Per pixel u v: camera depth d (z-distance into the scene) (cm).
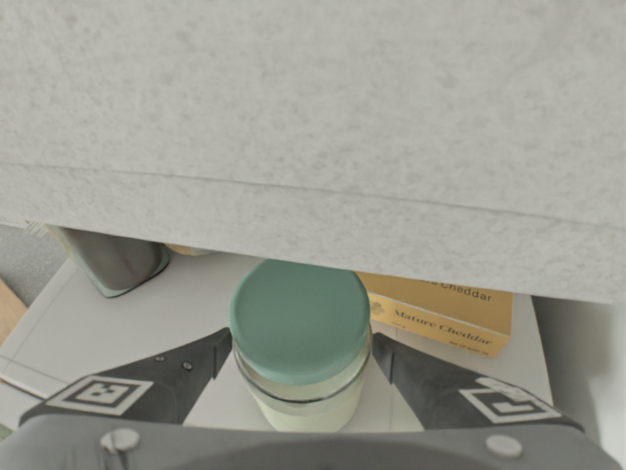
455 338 24.3
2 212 14.0
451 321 23.1
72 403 6.6
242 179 9.0
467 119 6.5
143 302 29.1
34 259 69.6
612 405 19.6
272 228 10.7
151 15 6.2
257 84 6.9
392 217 9.3
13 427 21.4
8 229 77.2
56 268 67.5
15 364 24.8
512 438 5.2
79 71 7.4
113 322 27.7
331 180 8.4
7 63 7.6
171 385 8.6
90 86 7.7
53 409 6.2
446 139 6.9
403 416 21.8
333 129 7.3
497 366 23.8
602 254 8.5
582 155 6.3
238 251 12.0
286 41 6.2
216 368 12.6
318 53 6.2
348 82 6.5
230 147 8.3
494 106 6.1
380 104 6.7
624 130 5.7
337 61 6.2
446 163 7.3
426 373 10.1
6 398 22.9
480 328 22.4
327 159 7.9
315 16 5.7
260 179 8.8
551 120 6.0
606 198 6.9
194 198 10.5
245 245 11.6
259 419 22.1
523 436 5.3
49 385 23.7
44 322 27.7
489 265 9.8
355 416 22.0
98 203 11.8
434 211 8.8
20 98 8.4
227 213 10.6
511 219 8.4
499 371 23.5
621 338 20.1
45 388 23.5
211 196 10.2
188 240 12.2
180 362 10.1
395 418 21.8
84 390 7.2
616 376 19.9
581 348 24.6
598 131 5.9
